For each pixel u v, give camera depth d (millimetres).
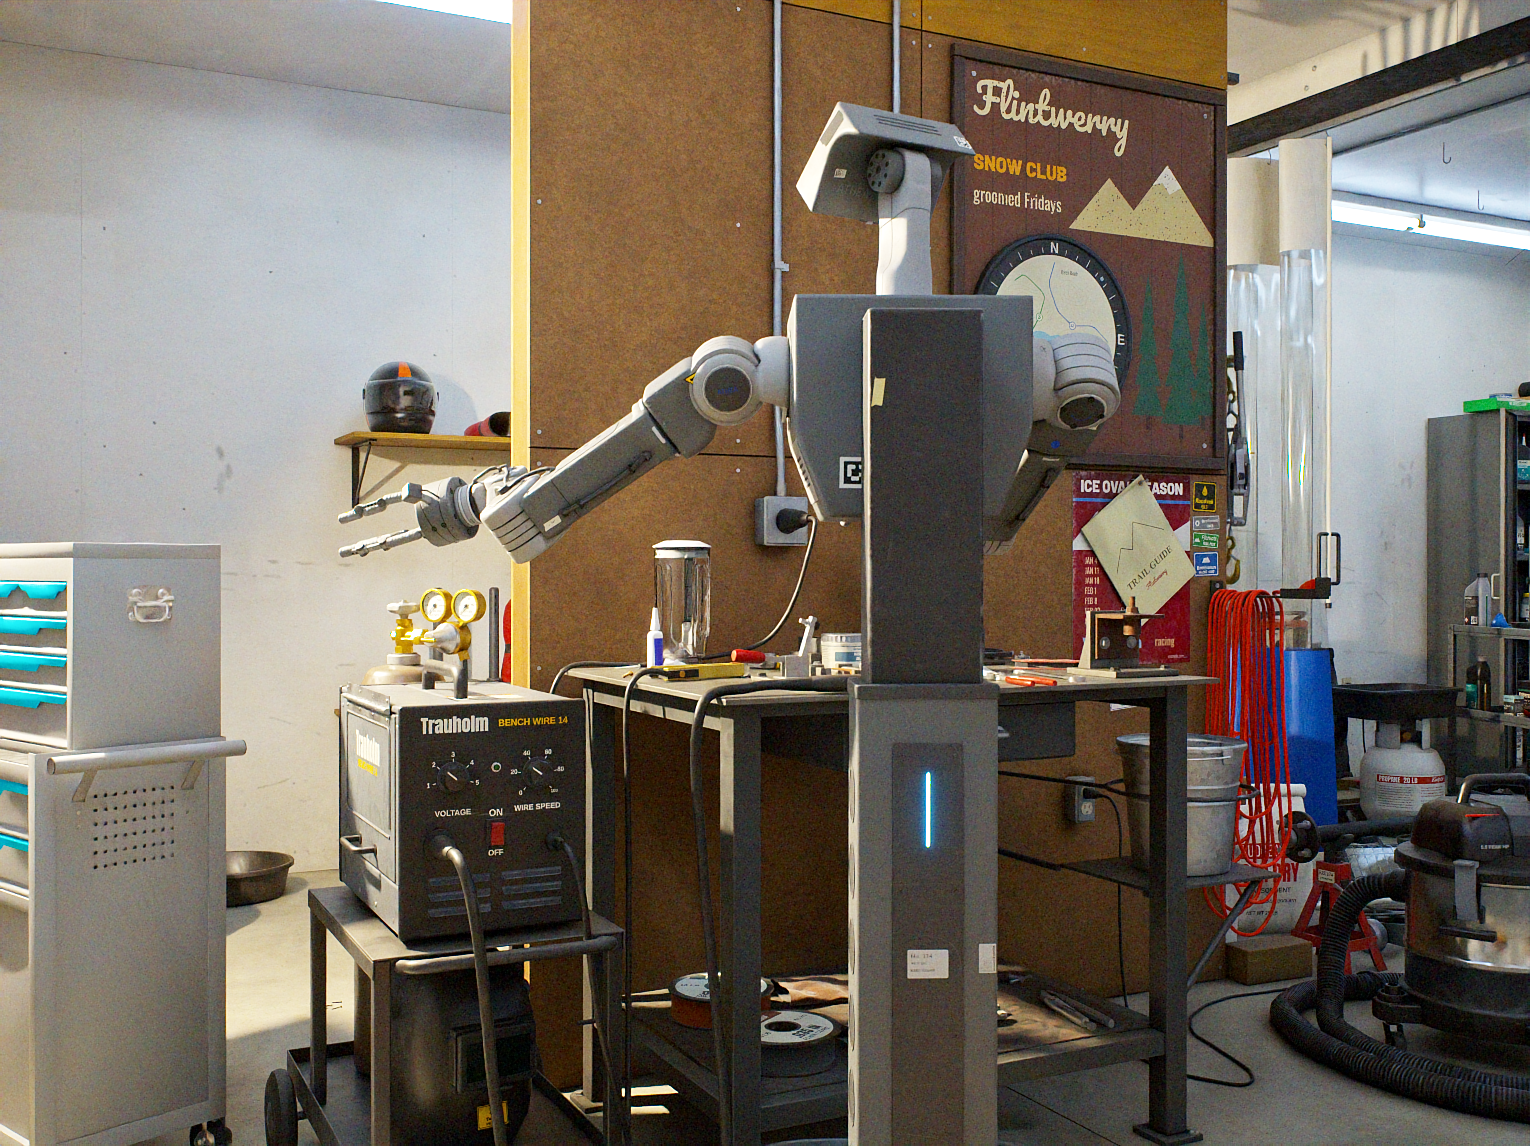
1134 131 3601
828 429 1768
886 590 1665
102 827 2430
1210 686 3730
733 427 3122
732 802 2289
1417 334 7585
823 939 3225
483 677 5368
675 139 3059
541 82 2928
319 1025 2499
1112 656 2766
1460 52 4353
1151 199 3626
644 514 3031
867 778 1650
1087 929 3555
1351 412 7371
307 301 5082
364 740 2333
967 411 1666
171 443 4886
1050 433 1915
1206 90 3717
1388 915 4341
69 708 2409
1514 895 3013
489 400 5374
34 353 4701
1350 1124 2776
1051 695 2569
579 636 2968
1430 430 7575
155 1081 2500
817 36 3210
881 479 1664
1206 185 3706
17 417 4680
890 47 3294
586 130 2971
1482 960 3040
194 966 2553
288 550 5056
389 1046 2075
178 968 2531
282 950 4035
